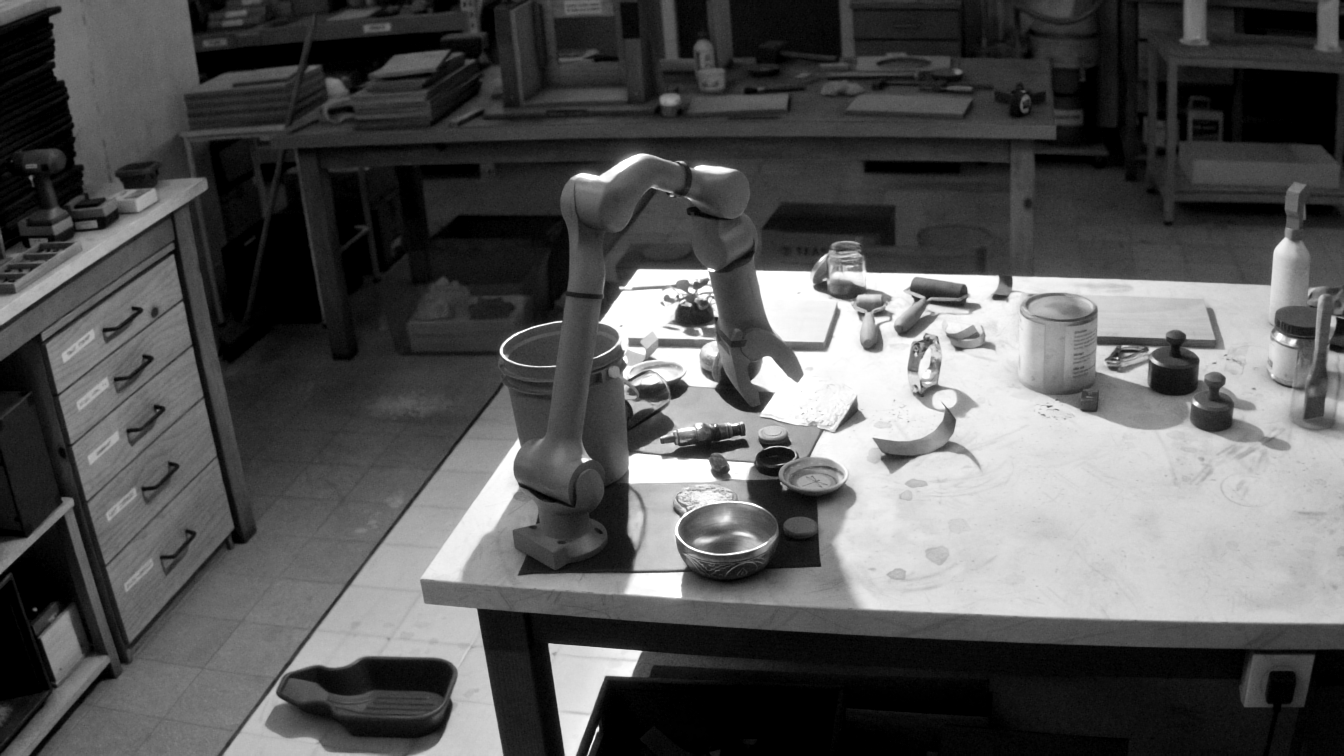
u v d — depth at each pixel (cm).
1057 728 240.4
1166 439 200.1
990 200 575.1
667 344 245.0
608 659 306.2
